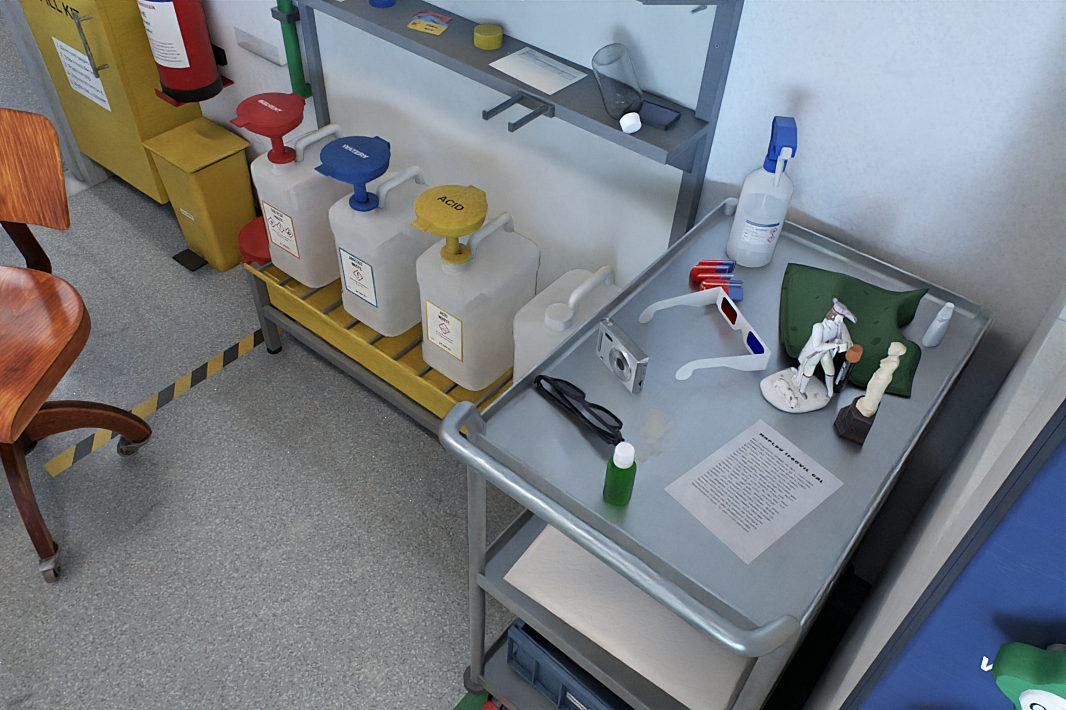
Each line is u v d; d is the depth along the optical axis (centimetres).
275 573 182.3
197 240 248.3
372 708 162.9
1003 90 108.6
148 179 247.2
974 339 118.3
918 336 118.5
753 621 84.4
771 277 126.6
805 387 107.2
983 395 133.8
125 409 213.2
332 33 186.3
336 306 199.7
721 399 108.5
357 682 166.3
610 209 160.9
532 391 108.2
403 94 182.0
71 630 171.9
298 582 181.0
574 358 112.8
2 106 312.8
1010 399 82.7
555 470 99.3
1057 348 85.2
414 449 207.4
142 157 241.4
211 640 171.3
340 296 220.1
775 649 76.6
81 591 177.9
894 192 125.0
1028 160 111.1
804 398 107.3
